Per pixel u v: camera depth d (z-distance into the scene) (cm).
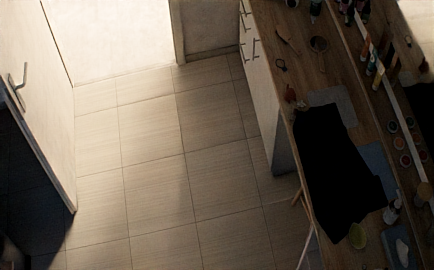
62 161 278.2
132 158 312.8
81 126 327.1
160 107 331.3
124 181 304.9
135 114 329.5
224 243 281.9
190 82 340.5
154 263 277.6
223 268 274.4
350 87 233.3
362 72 212.4
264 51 247.0
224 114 325.9
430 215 176.6
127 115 329.5
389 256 186.8
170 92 337.0
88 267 277.5
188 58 345.7
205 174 304.6
